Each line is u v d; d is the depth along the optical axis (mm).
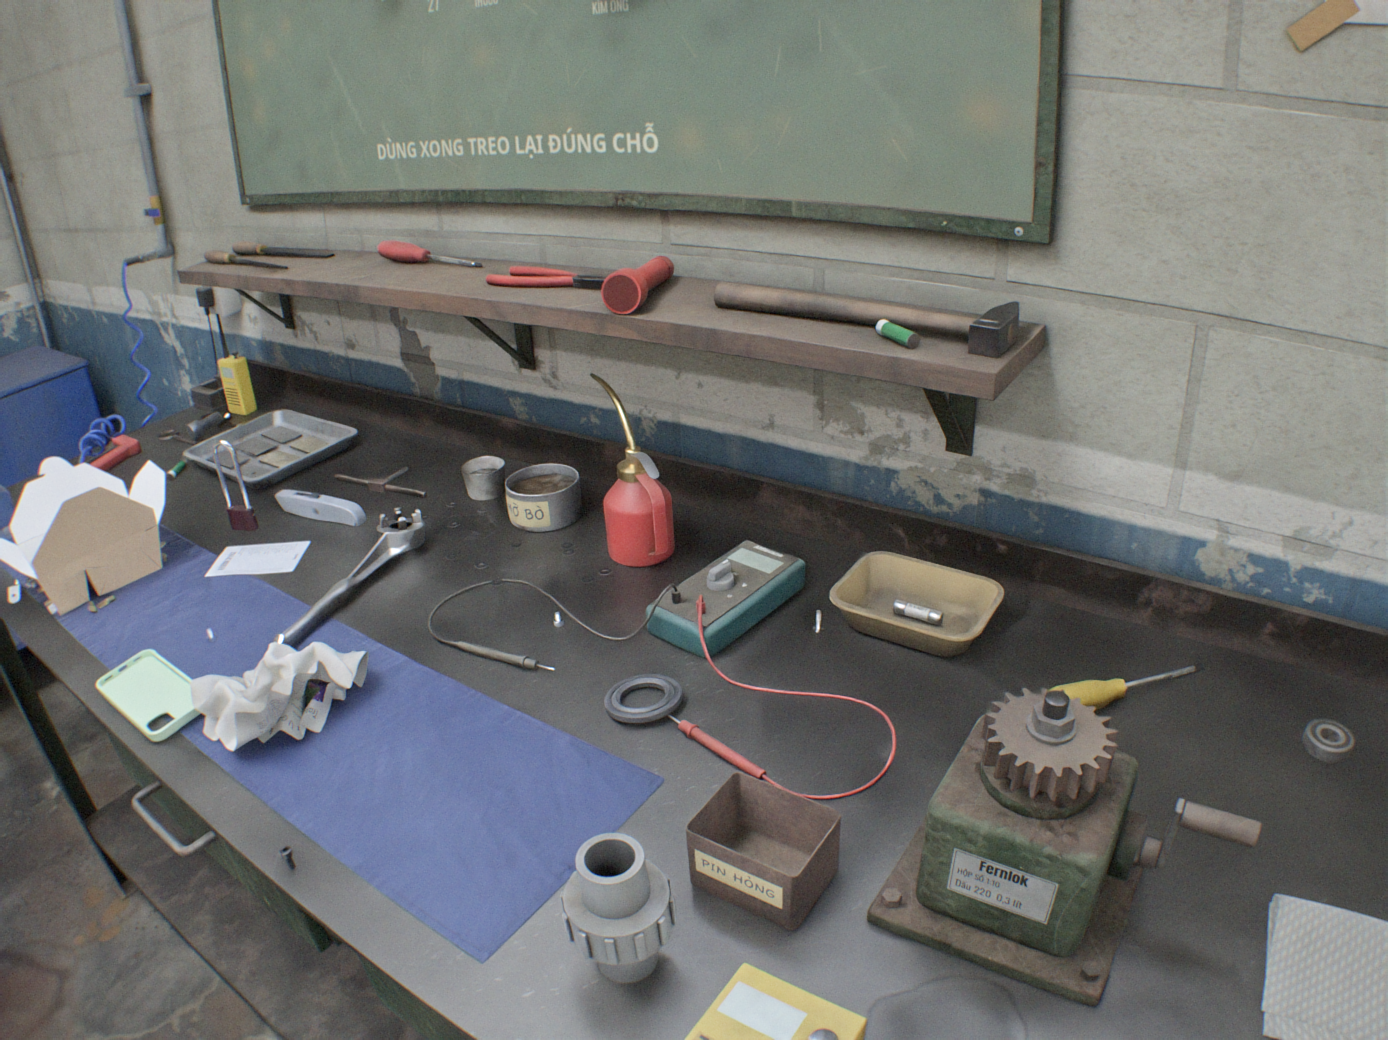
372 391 1467
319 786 736
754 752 773
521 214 1163
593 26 969
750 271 1016
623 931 529
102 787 1906
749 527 1127
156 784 840
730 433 1126
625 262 1105
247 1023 1386
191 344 1839
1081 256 812
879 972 570
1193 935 566
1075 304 834
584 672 880
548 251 1164
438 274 1156
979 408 935
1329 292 696
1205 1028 500
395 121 1199
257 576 1057
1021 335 824
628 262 1102
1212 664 839
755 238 995
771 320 882
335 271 1238
